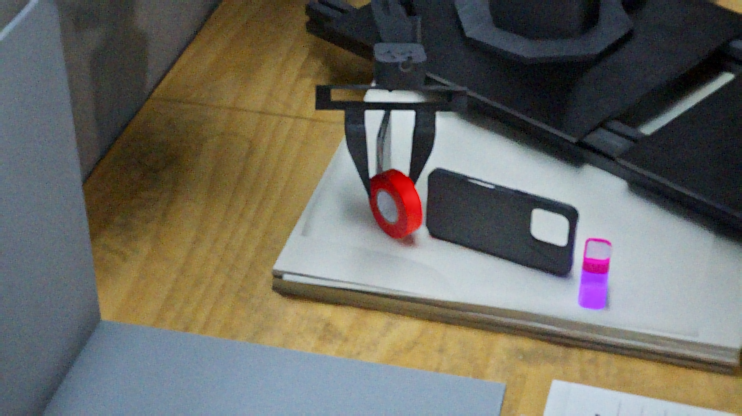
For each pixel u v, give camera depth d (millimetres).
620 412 1214
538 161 1502
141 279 1378
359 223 1406
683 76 1657
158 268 1393
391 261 1354
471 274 1337
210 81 1706
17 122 1084
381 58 1256
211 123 1624
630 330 1270
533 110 1501
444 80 1559
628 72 1571
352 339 1303
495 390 1236
